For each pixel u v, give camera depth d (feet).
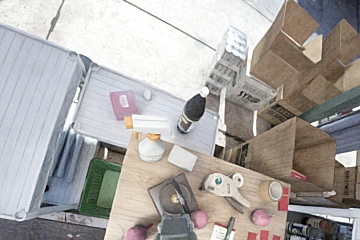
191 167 1.514
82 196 2.678
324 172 2.387
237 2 5.034
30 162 1.691
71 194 3.034
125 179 1.393
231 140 4.674
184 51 4.280
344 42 3.092
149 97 2.258
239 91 4.196
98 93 2.146
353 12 7.954
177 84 4.170
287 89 3.933
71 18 3.357
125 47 3.745
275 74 3.498
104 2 3.607
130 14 3.811
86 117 2.089
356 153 7.182
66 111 1.922
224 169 1.738
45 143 1.717
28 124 1.694
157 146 1.086
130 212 1.396
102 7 3.589
